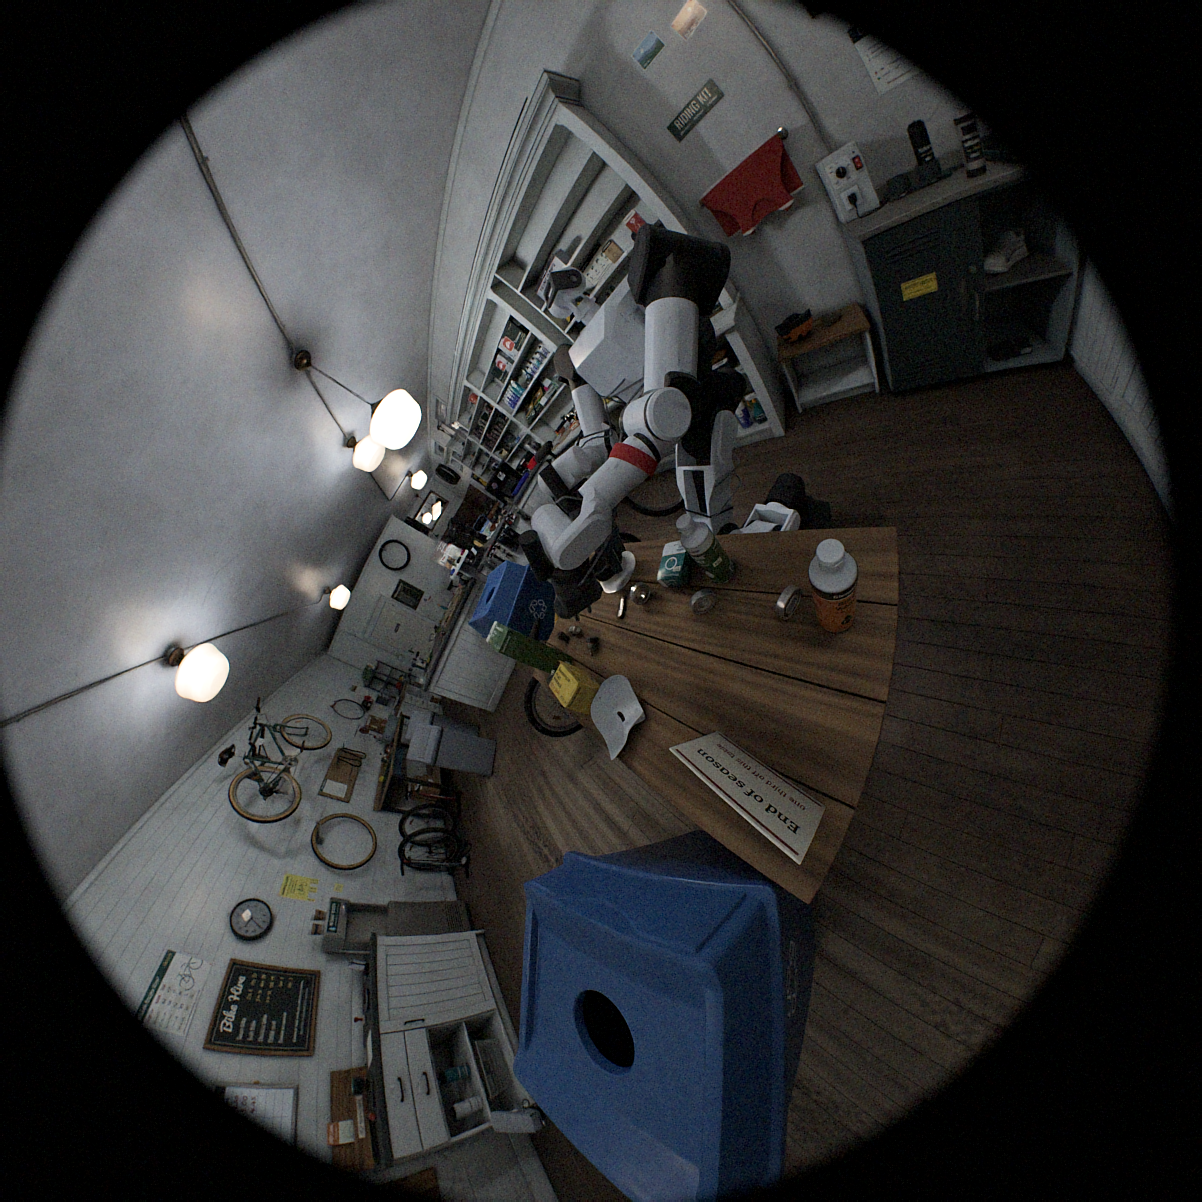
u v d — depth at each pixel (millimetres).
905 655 507
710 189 505
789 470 1173
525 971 252
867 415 828
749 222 568
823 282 662
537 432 2989
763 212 498
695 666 496
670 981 146
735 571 515
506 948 965
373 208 531
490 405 2734
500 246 1002
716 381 516
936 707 373
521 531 2769
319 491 2000
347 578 4160
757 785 258
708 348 450
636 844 931
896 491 660
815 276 662
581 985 201
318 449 1642
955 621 392
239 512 1031
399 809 2210
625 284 324
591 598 563
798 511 829
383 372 1879
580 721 679
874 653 248
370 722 3383
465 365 2174
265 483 1186
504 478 2934
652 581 716
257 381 708
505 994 730
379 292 1093
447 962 805
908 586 557
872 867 314
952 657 375
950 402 450
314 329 853
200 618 887
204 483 663
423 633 5448
